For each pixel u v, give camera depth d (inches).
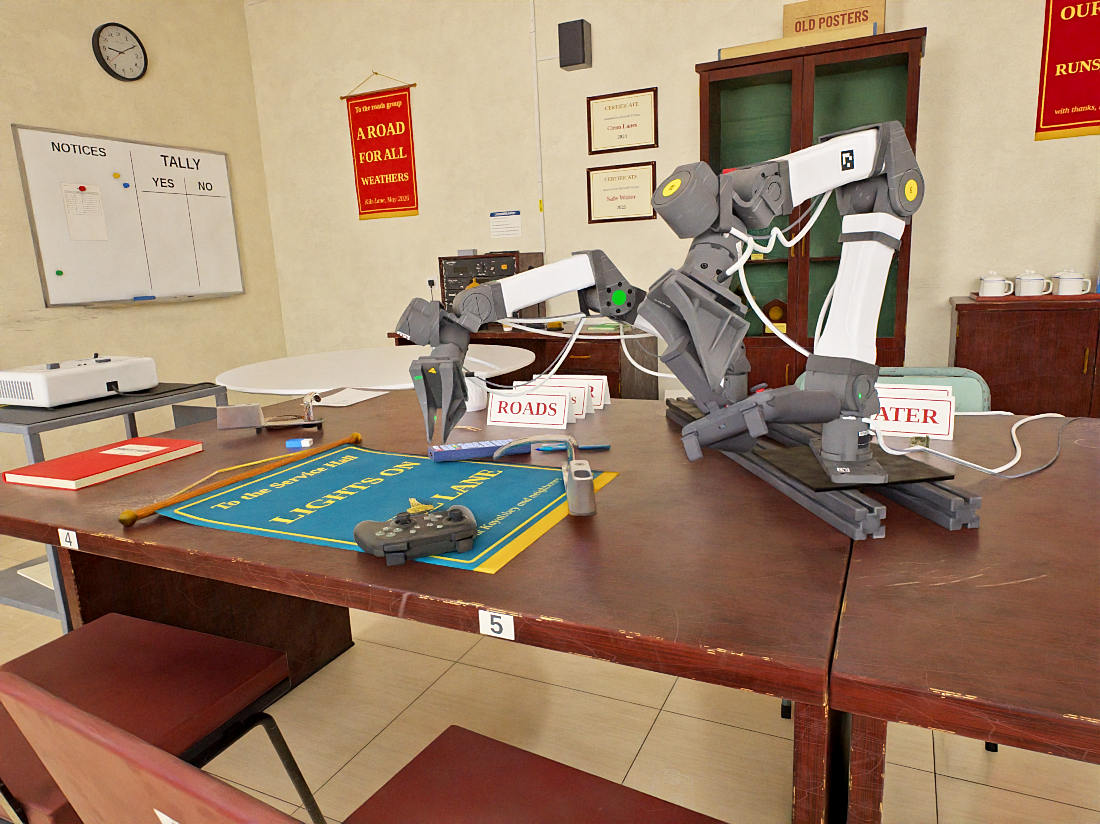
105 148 159.23
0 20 140.44
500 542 35.88
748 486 42.81
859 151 35.65
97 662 46.71
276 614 74.03
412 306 46.42
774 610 27.86
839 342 38.20
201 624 65.98
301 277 201.68
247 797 14.61
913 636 25.54
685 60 146.22
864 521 33.90
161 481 49.77
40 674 45.59
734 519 37.60
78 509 44.44
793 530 35.75
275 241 203.07
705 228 31.29
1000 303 115.21
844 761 49.31
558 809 32.31
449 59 168.62
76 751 18.16
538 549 34.88
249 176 195.17
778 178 32.19
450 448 50.21
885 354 127.29
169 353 176.35
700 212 30.78
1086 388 113.02
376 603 31.90
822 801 32.55
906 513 37.31
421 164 177.64
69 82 152.45
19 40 143.58
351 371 103.09
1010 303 114.62
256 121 196.38
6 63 141.72
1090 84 119.18
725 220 31.03
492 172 169.83
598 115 155.87
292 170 195.29
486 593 30.46
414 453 54.11
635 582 30.83
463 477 47.23
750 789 59.24
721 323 30.45
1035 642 24.80
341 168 188.21
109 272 161.36
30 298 147.67
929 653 24.44
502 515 39.73
